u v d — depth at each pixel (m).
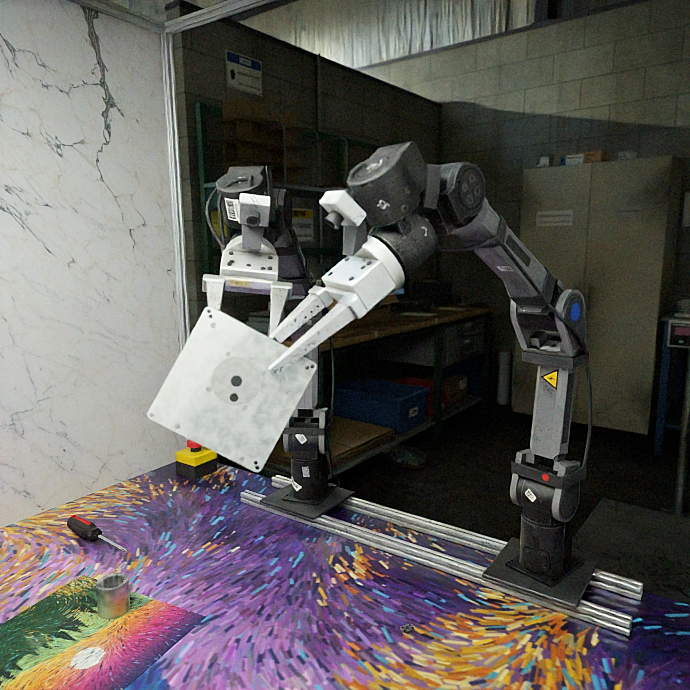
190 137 2.849
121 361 1.282
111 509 1.174
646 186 3.531
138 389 1.324
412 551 0.967
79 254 1.180
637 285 3.638
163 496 1.232
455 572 0.925
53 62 1.105
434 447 3.654
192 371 0.546
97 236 1.208
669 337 2.550
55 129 1.119
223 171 3.031
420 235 0.588
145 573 0.943
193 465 1.312
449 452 3.607
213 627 0.808
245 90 3.096
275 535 1.060
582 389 3.934
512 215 4.529
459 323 3.729
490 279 4.715
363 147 3.880
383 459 3.498
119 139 1.230
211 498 1.219
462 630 0.797
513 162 4.467
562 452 0.852
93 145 1.184
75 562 0.979
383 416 3.401
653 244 3.552
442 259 4.953
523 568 0.890
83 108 1.160
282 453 2.946
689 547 2.295
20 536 1.071
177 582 0.916
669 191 3.457
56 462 1.181
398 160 0.553
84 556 0.998
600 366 3.842
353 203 0.557
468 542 1.014
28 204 1.090
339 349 2.724
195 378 0.547
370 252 0.573
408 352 3.788
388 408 3.370
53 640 0.785
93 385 1.232
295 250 0.902
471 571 0.907
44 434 1.155
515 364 4.198
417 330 3.296
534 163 4.372
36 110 1.087
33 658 0.752
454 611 0.837
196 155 2.887
